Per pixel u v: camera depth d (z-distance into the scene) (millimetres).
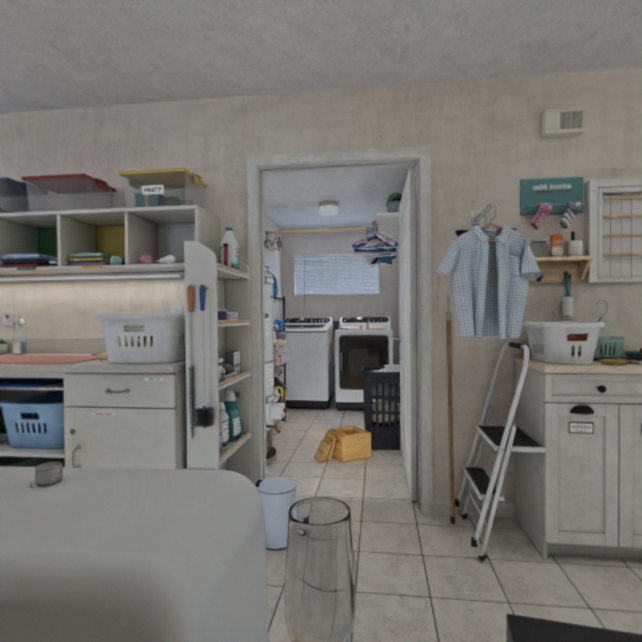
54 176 2323
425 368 2386
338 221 5805
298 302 6274
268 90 2441
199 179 2390
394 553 2013
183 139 2546
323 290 6229
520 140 2314
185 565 147
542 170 2303
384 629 1521
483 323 2067
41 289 2678
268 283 3221
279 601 1676
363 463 3244
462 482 2342
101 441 1999
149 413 1968
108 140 2605
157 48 2053
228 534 177
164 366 1933
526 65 2217
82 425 2010
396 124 2393
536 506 2025
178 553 149
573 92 2277
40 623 134
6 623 136
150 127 2570
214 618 152
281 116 2472
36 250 2649
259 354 2512
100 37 1969
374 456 3404
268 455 3225
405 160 2416
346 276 6188
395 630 1516
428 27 1919
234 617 172
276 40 2001
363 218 5640
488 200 2340
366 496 2648
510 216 2327
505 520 2323
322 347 5100
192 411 1982
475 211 2346
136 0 1742
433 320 2387
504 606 1637
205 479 210
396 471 3072
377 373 3525
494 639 1470
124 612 131
